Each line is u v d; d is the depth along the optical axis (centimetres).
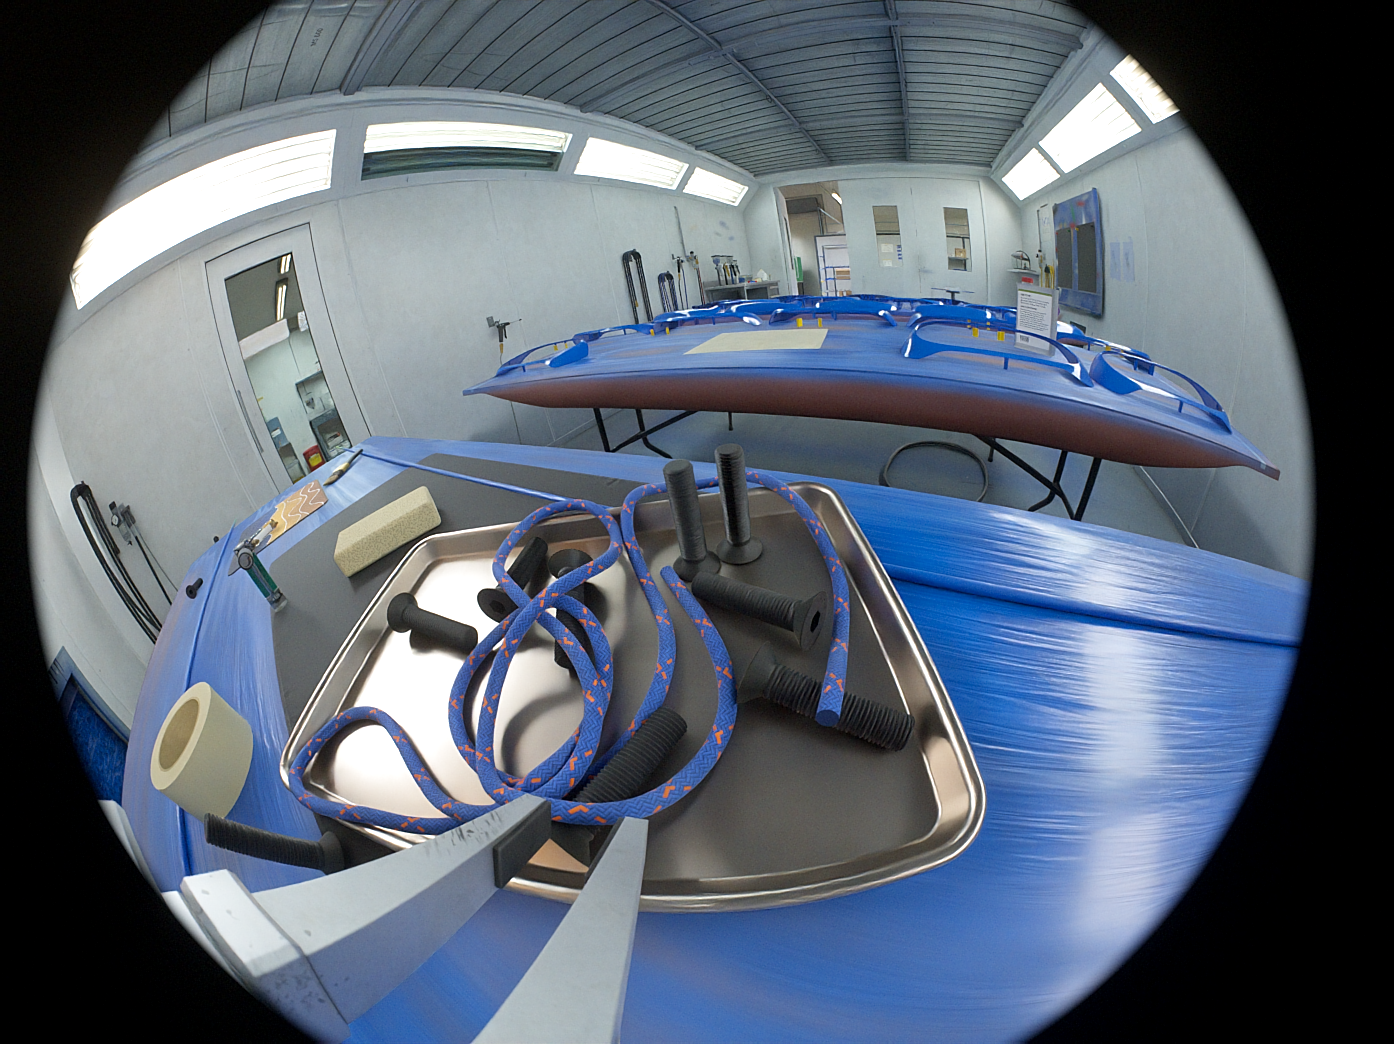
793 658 16.7
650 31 89.8
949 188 290.6
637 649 19.0
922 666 12.8
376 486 54.6
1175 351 66.3
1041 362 47.3
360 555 30.2
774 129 230.8
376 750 14.2
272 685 18.4
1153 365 37.1
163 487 66.0
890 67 104.3
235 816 7.8
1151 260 63.6
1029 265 265.6
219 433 90.7
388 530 31.7
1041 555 18.0
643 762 12.3
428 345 180.6
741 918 7.9
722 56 118.3
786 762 12.6
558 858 10.2
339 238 116.0
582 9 64.8
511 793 10.4
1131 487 109.2
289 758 11.5
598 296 281.8
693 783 11.6
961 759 9.1
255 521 61.6
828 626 17.8
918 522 23.9
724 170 341.0
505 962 6.3
